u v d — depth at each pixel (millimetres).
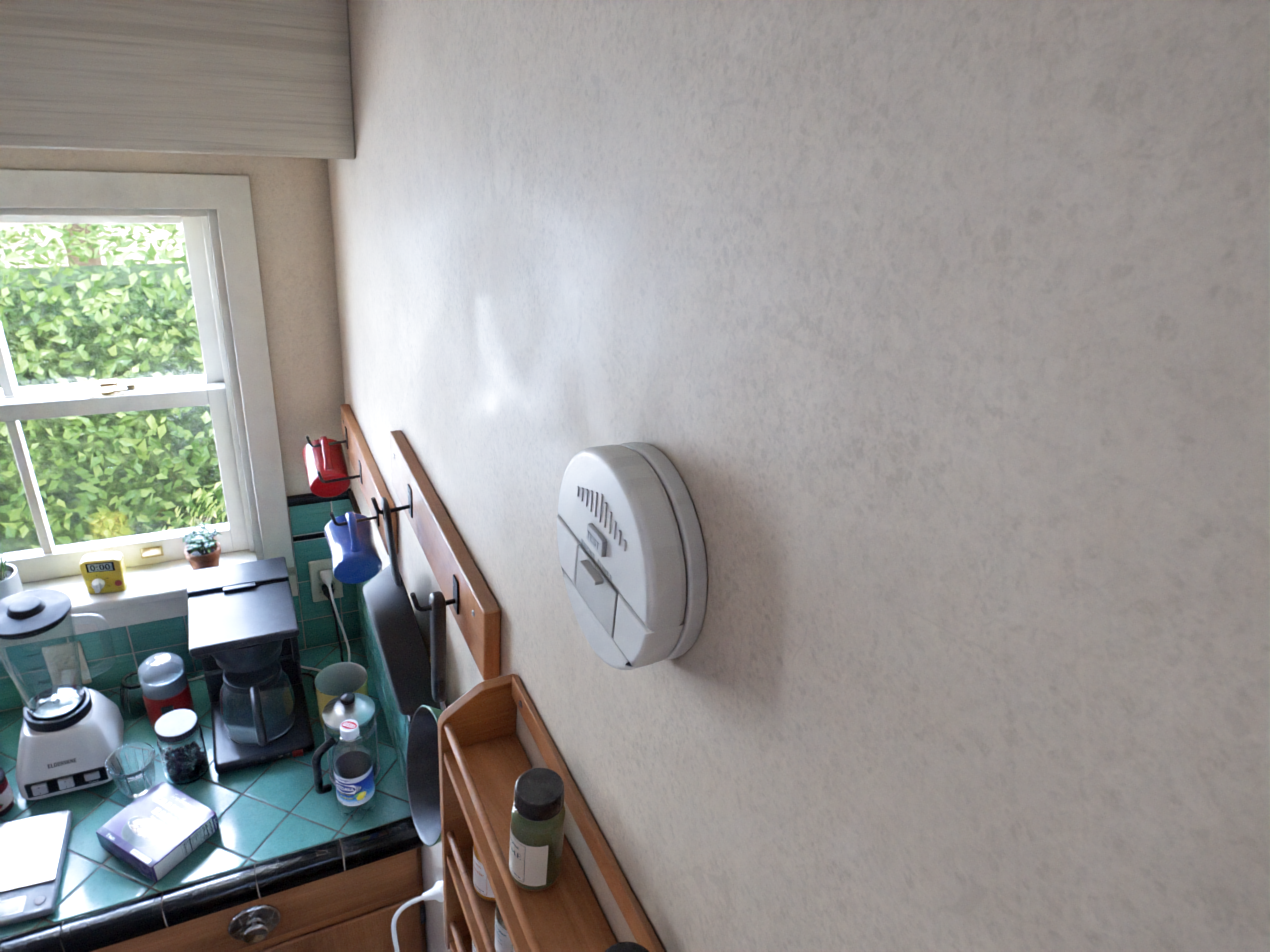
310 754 1638
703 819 464
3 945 1220
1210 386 192
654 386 448
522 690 752
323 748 1477
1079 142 213
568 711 655
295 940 1512
